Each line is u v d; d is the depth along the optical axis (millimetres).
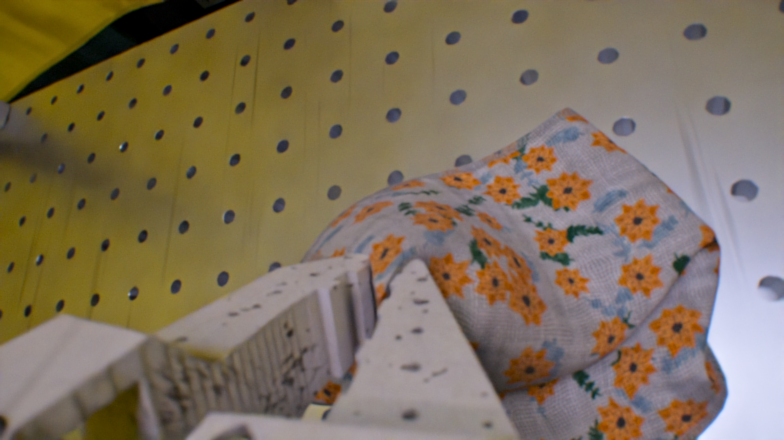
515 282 121
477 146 176
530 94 174
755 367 123
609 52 169
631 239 132
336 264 108
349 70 214
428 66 197
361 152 197
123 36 432
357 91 208
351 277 104
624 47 165
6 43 311
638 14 167
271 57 239
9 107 338
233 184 222
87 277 244
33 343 61
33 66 330
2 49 314
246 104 235
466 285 113
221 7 472
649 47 161
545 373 121
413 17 209
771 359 122
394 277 99
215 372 71
